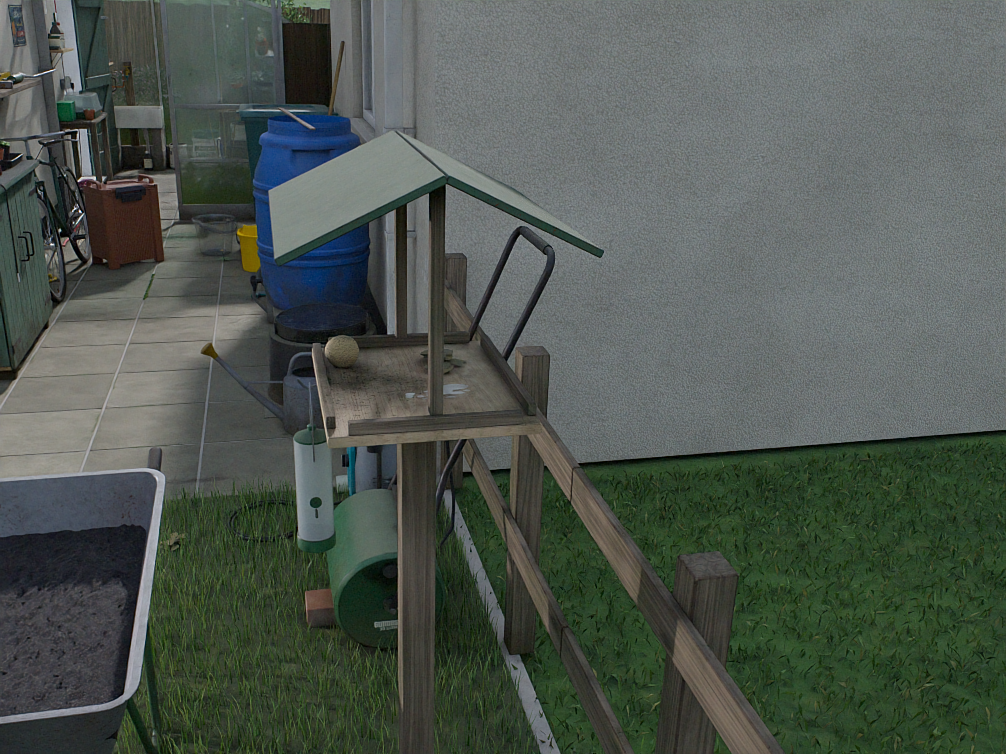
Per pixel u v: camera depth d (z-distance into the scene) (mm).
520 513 2600
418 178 1268
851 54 3610
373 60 5476
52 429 4120
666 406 3975
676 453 4071
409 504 1633
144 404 4408
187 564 3152
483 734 2417
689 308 3836
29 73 7200
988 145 3889
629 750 1796
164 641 2651
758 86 3569
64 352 5028
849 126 3714
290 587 3046
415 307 4029
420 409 1479
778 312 3939
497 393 1552
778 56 3545
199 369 4862
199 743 2359
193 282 6376
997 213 4016
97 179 8087
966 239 4026
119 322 5529
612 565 1799
